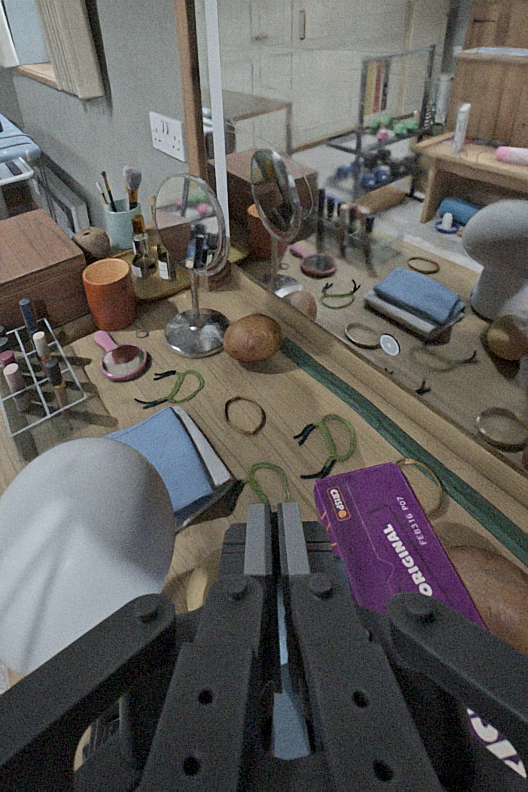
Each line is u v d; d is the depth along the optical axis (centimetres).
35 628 28.2
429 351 46.5
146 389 65.7
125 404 63.4
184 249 68.1
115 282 74.3
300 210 57.6
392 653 8.2
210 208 62.0
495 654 7.5
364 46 42.5
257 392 64.0
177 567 44.6
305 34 48.2
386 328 50.8
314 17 46.5
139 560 31.1
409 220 44.0
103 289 74.1
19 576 29.2
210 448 54.5
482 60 34.0
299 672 8.8
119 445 37.9
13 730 6.8
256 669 7.5
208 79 66.6
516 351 38.5
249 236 69.8
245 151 64.1
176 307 83.0
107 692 7.5
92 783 7.8
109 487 33.0
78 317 81.5
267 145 59.4
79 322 80.7
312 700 7.1
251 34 55.6
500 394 41.0
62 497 31.9
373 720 6.0
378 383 61.4
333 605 8.8
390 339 50.6
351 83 45.0
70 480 32.9
